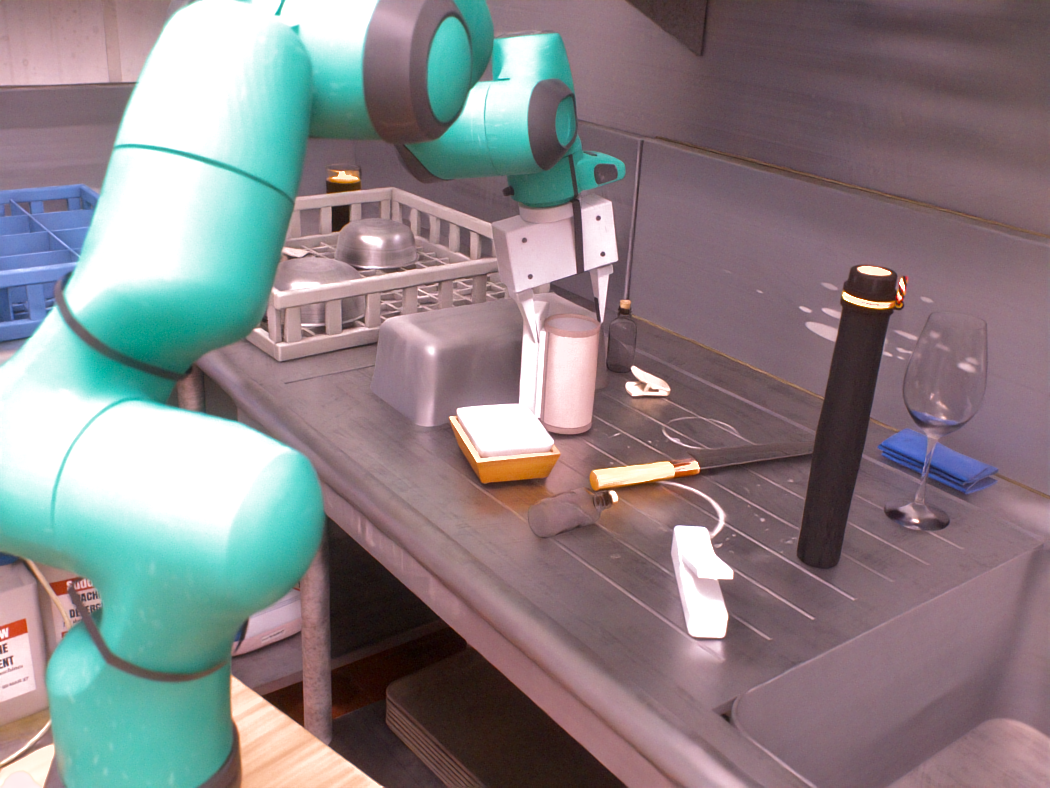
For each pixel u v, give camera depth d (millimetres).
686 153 1630
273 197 654
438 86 717
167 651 633
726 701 907
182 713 673
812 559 1104
